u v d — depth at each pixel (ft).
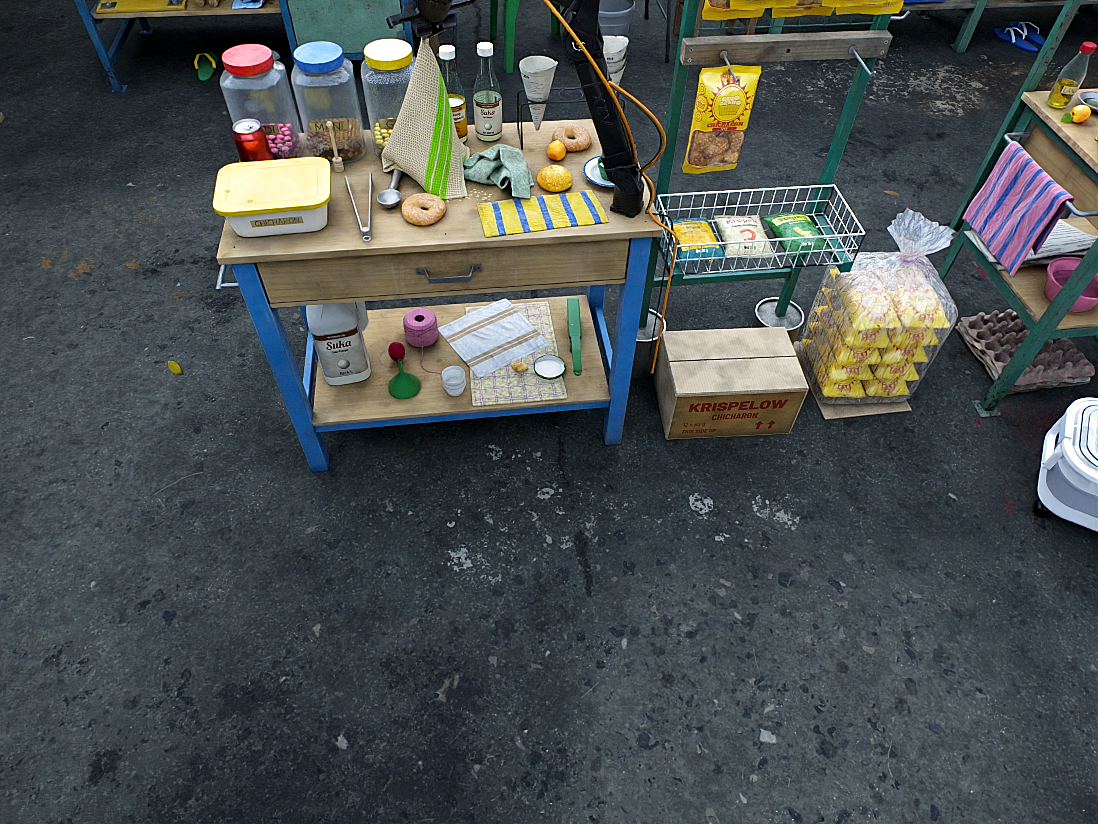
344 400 6.339
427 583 6.010
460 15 12.536
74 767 5.094
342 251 4.831
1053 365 7.304
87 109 10.405
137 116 10.319
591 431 7.025
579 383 6.521
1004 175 6.355
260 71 4.928
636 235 5.040
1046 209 5.950
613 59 5.203
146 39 11.746
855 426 7.135
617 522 6.408
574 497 6.558
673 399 6.592
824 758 5.240
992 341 7.599
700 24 12.527
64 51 11.440
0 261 8.353
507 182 5.138
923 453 6.950
